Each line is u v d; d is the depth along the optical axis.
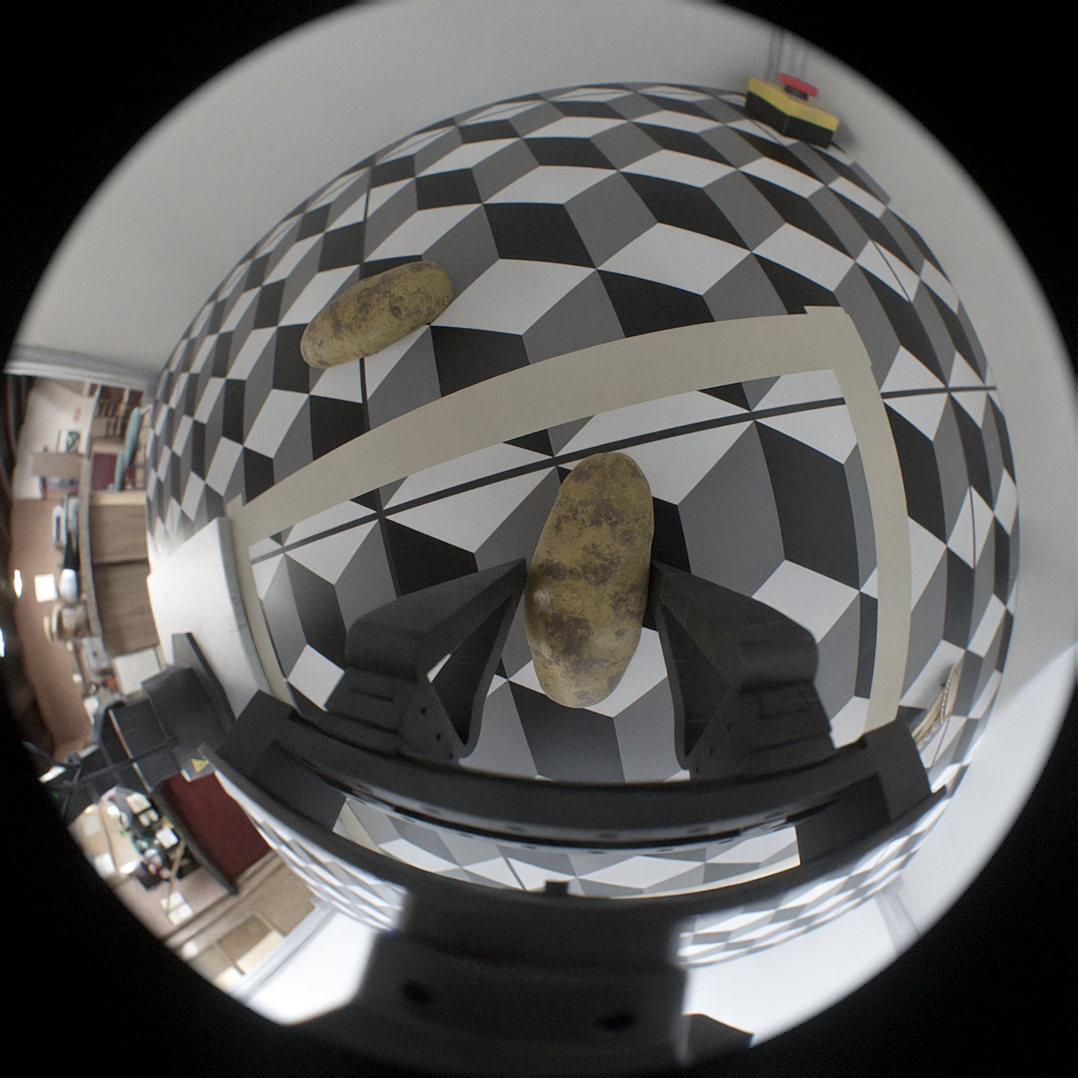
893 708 0.103
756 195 0.106
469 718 0.087
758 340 0.119
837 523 0.115
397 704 0.056
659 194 0.121
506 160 0.138
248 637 0.194
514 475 0.147
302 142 0.102
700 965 0.124
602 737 0.143
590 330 0.136
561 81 0.109
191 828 0.406
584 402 0.138
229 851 0.505
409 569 0.160
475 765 0.159
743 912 0.120
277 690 0.196
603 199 0.128
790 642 0.051
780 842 0.119
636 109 0.111
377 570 0.165
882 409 0.104
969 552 0.085
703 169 0.111
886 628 0.108
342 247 0.168
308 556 0.177
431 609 0.078
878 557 0.109
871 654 0.110
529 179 0.136
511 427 0.146
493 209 0.142
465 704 0.089
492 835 0.051
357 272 0.164
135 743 0.098
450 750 0.074
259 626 0.195
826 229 0.096
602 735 0.143
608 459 0.114
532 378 0.142
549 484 0.144
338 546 0.170
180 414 0.236
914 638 0.101
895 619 0.106
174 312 0.203
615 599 0.107
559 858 0.153
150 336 0.198
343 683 0.060
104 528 0.540
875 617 0.110
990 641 0.070
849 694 0.113
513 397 0.145
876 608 0.110
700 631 0.073
